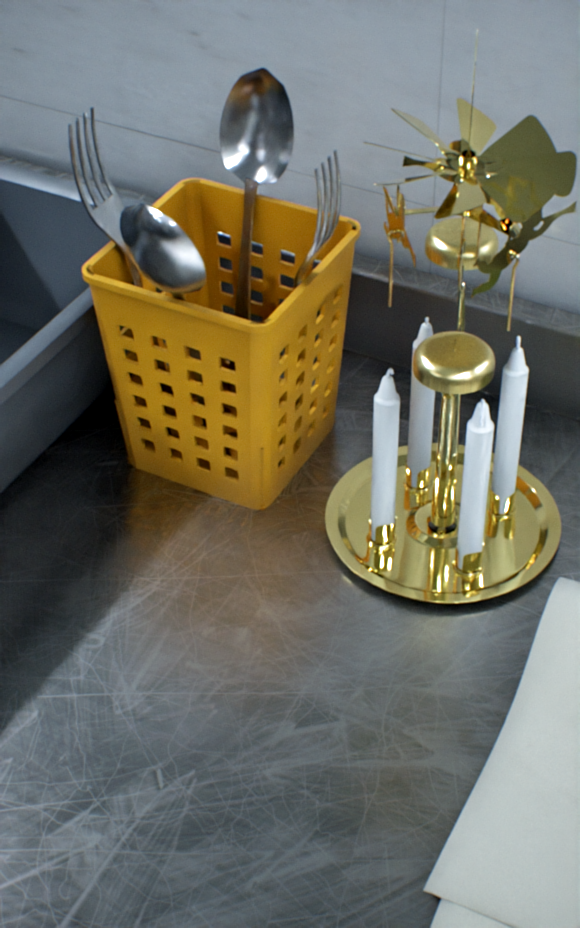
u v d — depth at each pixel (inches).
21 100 38.39
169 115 36.34
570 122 31.28
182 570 31.01
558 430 34.30
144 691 28.55
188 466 32.53
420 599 30.01
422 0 31.26
